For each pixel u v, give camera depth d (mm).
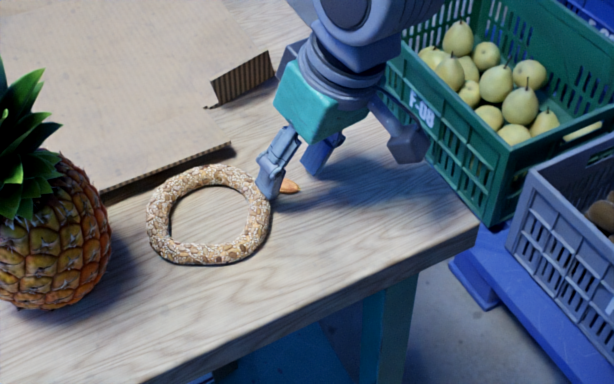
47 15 849
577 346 1241
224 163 682
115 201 653
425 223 624
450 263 1511
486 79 1531
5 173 458
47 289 522
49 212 492
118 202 652
